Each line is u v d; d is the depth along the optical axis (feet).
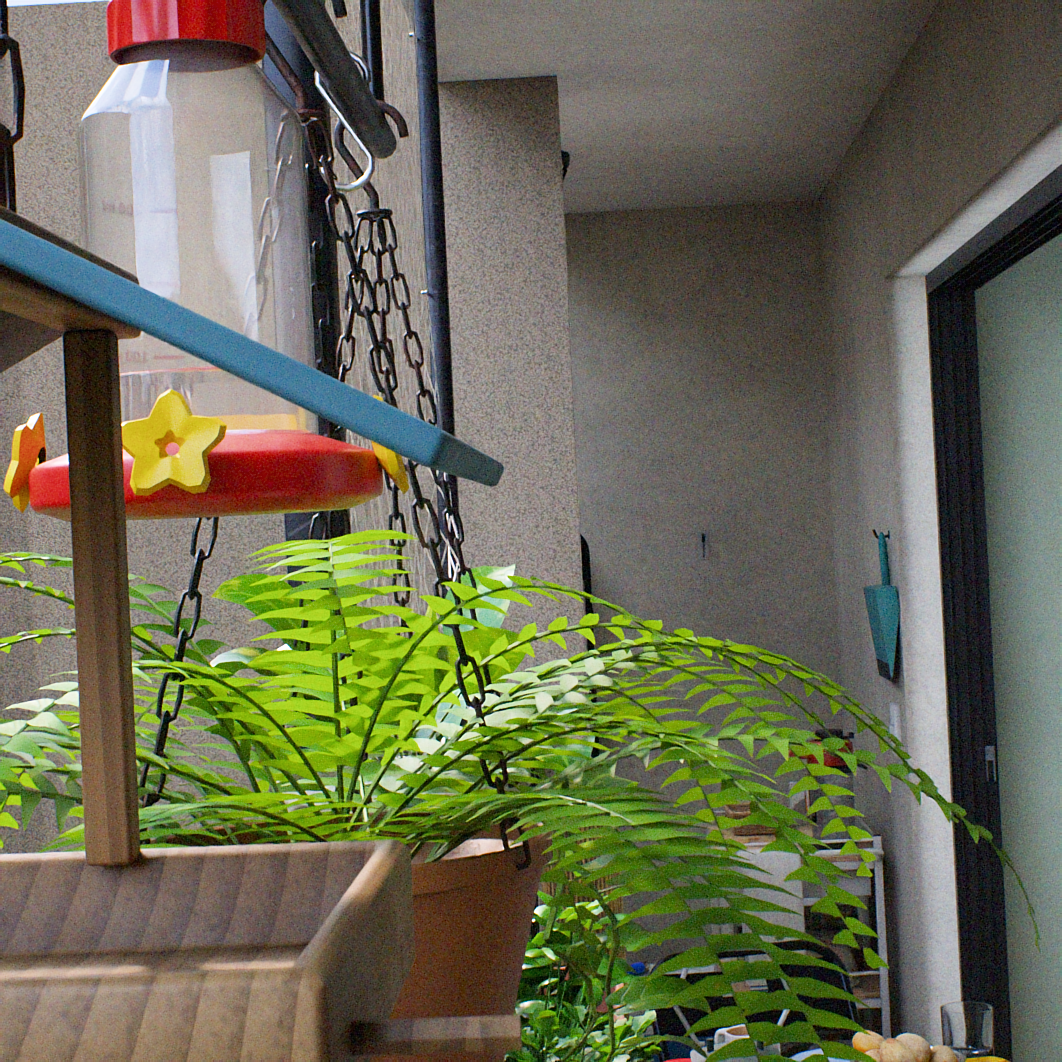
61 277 1.233
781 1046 21.158
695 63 14.670
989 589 17.014
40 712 2.669
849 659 20.219
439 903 2.944
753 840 18.602
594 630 21.219
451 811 2.894
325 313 4.767
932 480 16.377
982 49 11.854
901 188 15.256
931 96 13.710
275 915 1.819
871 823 19.068
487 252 14.848
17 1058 1.294
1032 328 17.002
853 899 2.584
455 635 3.058
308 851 1.822
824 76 15.306
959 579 16.318
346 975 1.385
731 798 2.618
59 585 14.948
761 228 21.163
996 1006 16.263
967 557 16.315
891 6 13.314
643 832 2.608
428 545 3.089
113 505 1.797
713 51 14.328
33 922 1.826
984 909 16.312
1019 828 17.006
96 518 1.797
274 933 1.819
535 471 14.837
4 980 1.307
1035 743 17.002
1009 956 17.009
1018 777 17.007
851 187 18.231
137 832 1.823
